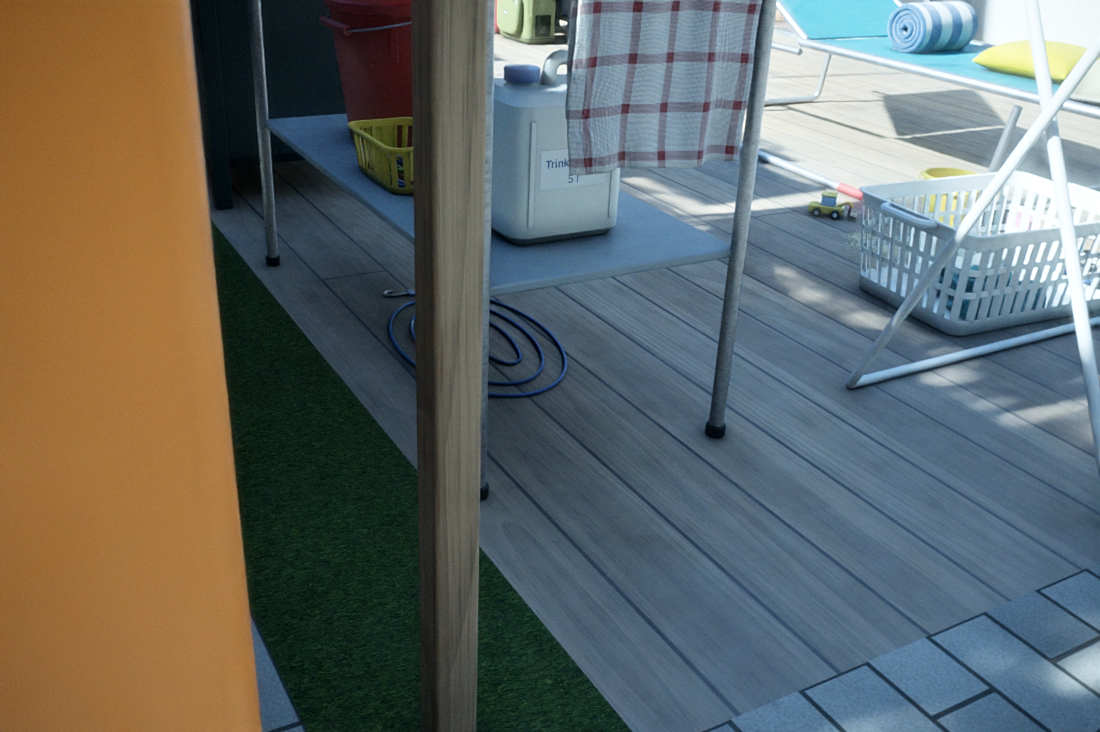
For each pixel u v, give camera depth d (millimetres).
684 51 1284
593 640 1227
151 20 255
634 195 2879
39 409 278
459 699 1017
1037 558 1414
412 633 1224
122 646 319
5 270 260
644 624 1257
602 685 1160
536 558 1366
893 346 2033
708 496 1519
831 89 4429
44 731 317
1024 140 1454
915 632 1265
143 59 257
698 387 1835
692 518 1466
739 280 1562
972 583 1358
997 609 1311
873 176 3176
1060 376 1943
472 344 860
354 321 2026
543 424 1691
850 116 3950
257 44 2074
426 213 808
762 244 2551
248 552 1350
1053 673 1208
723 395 1644
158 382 292
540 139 1446
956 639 1256
